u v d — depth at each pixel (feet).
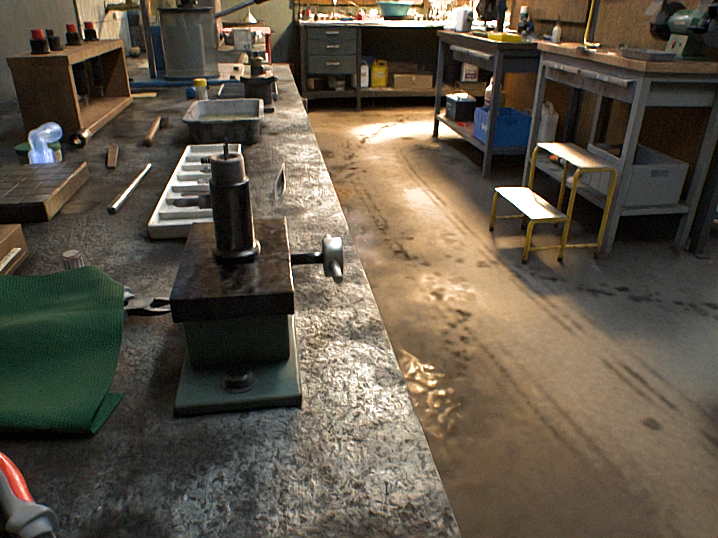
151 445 0.887
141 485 0.813
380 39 20.825
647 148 8.959
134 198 1.967
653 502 4.272
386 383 1.041
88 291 1.227
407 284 7.557
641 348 6.214
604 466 4.620
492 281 7.663
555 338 6.391
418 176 12.085
